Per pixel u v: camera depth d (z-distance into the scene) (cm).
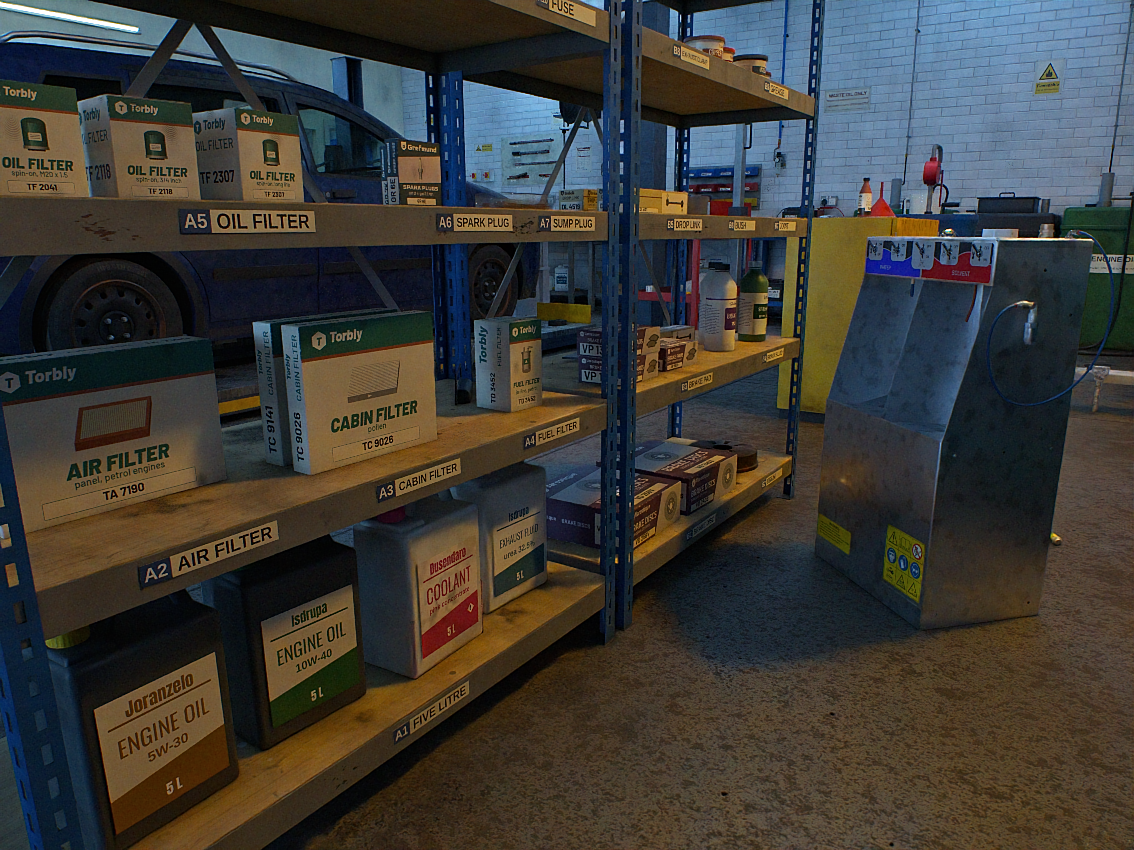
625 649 167.8
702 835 115.7
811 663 161.9
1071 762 130.5
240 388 368.8
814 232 346.4
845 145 734.0
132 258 365.0
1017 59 645.7
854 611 183.9
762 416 377.6
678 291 272.2
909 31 685.4
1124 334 580.3
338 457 114.5
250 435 133.1
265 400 114.4
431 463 118.1
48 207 71.6
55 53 321.1
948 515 169.2
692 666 161.1
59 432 91.1
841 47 718.6
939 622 175.5
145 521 93.5
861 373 207.3
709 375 195.5
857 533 196.2
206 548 89.3
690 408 395.1
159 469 101.5
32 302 310.6
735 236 197.6
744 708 146.7
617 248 152.5
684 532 196.0
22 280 307.4
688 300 438.0
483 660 136.6
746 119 247.1
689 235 177.0
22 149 74.1
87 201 74.2
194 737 99.3
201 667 99.0
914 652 165.7
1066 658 162.6
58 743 78.3
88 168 86.5
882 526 185.8
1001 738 137.1
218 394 359.9
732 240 570.1
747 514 247.4
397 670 131.6
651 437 340.0
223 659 102.0
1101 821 117.1
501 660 139.5
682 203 186.1
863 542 193.8
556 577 169.4
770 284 757.3
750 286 238.1
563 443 146.5
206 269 368.0
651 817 119.4
